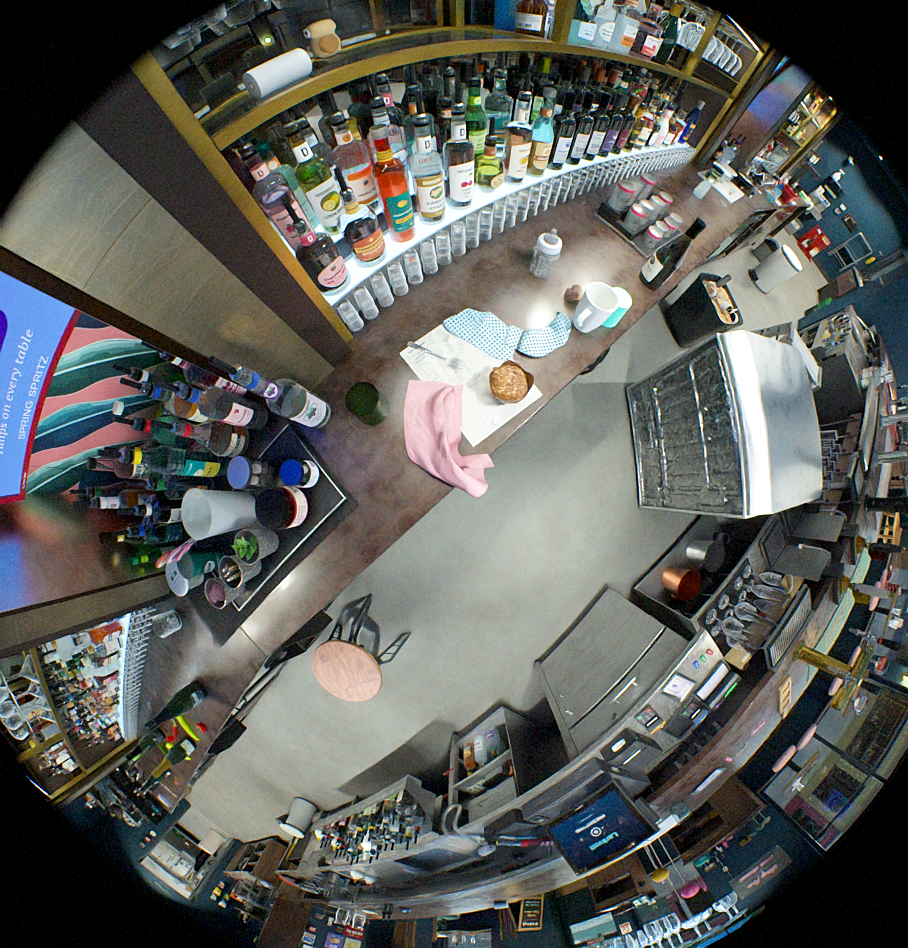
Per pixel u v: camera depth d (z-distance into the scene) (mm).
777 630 637
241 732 1033
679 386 1205
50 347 147
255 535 585
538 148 506
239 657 678
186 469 534
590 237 724
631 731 762
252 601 679
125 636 570
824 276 1826
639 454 1622
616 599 1449
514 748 1159
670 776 696
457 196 566
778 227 1613
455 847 750
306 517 683
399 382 706
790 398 758
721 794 1285
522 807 750
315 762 1632
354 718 1657
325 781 1621
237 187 196
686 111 397
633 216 631
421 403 702
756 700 587
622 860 1266
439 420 654
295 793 1605
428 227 615
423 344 709
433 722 1659
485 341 704
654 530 1707
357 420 702
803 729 1101
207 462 605
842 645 1311
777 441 751
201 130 84
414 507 695
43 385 163
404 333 710
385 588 1695
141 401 534
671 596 1592
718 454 988
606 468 1720
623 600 1390
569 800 685
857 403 902
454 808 965
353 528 693
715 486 1027
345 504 690
